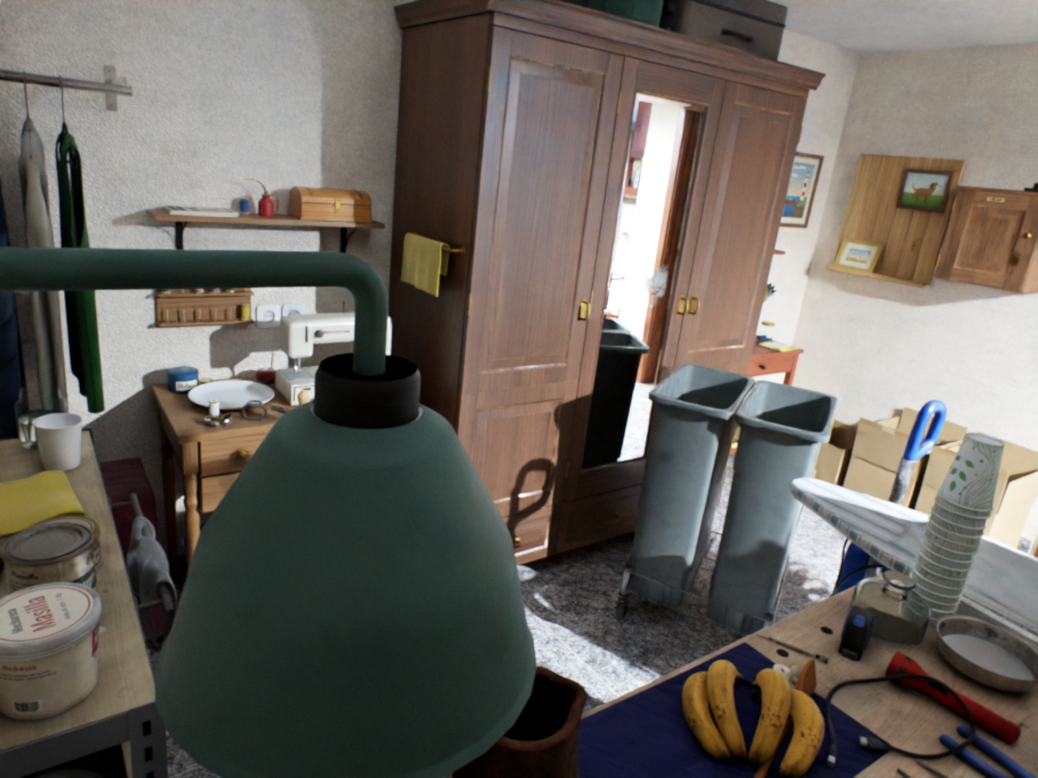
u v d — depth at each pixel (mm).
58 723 770
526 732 757
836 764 874
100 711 792
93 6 1901
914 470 3325
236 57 2131
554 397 2498
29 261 201
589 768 830
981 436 1133
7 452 1355
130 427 2287
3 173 1902
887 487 3446
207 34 2070
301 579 243
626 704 935
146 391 2281
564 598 2636
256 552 250
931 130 3555
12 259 199
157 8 1983
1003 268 3163
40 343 1610
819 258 4114
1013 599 1317
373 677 243
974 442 1098
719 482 2462
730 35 2561
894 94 3687
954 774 880
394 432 266
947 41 3319
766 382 2560
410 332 2519
